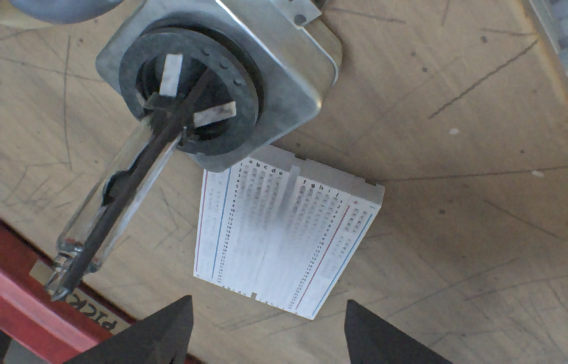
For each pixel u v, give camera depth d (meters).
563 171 0.120
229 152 0.117
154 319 0.113
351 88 0.124
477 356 0.205
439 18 0.103
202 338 0.276
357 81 0.122
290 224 0.158
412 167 0.137
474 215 0.143
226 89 0.104
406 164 0.137
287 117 0.104
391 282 0.180
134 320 0.290
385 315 0.199
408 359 0.098
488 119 0.117
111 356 0.093
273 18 0.097
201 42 0.089
